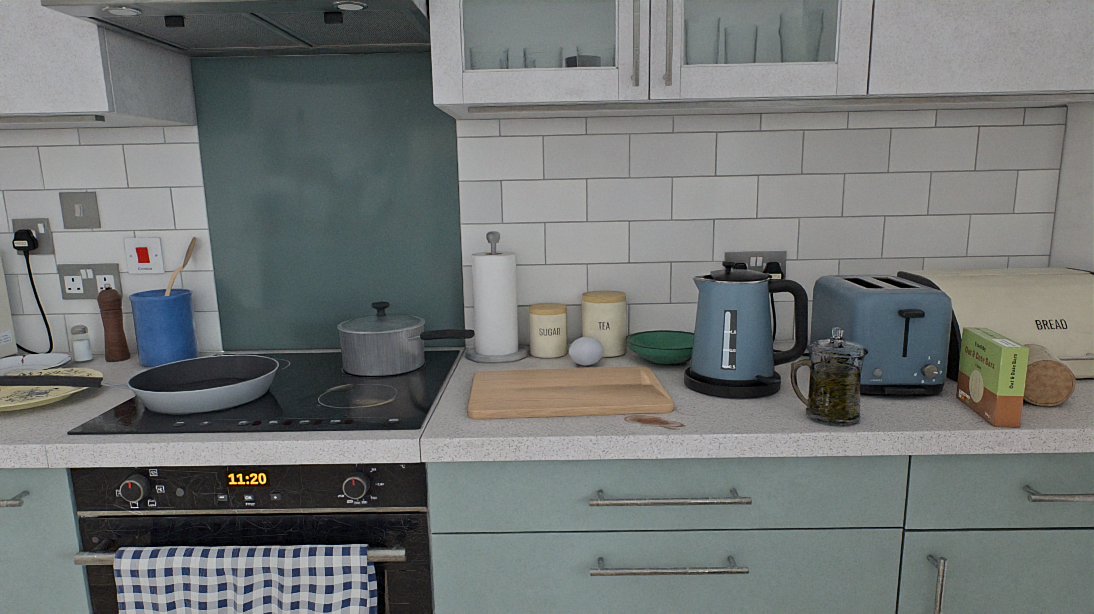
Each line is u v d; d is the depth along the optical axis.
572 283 1.662
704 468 1.143
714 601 1.189
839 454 1.095
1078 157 1.547
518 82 1.267
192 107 1.584
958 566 1.172
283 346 1.703
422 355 1.499
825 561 1.173
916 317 1.197
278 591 1.127
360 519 1.170
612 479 1.148
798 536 1.164
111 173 1.623
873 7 1.240
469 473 1.149
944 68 1.255
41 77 1.274
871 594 1.184
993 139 1.587
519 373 1.398
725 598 1.188
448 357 1.578
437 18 1.247
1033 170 1.600
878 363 1.240
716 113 1.573
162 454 1.107
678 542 1.169
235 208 1.639
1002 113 1.576
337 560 1.111
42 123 1.359
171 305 1.553
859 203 1.619
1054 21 1.237
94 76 1.273
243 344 1.703
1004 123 1.580
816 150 1.596
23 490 1.163
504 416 1.182
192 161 1.616
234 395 1.239
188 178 1.624
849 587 1.182
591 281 1.660
